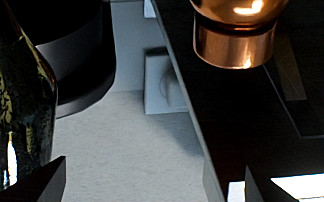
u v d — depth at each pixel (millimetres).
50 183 245
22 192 235
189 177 1080
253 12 506
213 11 513
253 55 534
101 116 1007
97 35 621
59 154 1031
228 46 530
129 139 1032
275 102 695
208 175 993
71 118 1003
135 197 1086
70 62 596
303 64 746
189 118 1027
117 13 924
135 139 1034
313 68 741
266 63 741
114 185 1070
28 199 231
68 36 583
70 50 591
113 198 1082
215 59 539
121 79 972
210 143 646
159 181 1077
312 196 591
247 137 653
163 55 952
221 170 618
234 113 681
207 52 541
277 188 242
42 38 578
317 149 640
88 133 1019
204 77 727
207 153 638
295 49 769
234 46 529
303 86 716
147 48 954
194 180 1084
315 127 659
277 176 612
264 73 733
